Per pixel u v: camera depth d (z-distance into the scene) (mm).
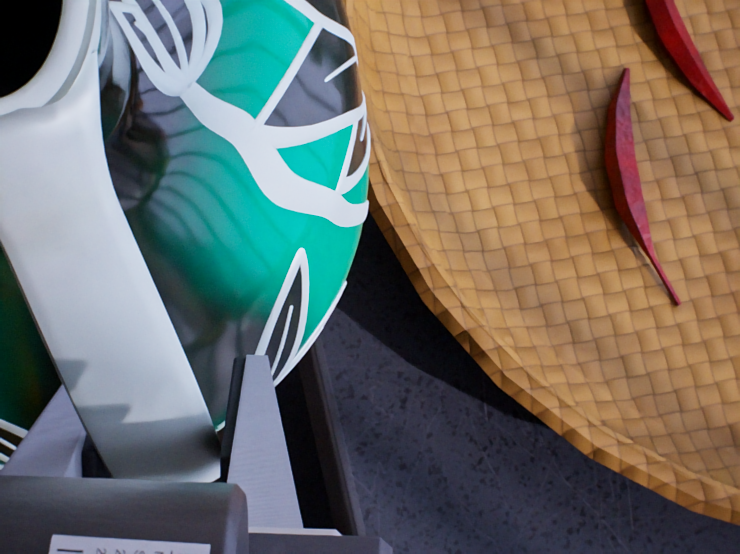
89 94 225
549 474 589
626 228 616
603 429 551
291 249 330
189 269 316
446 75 626
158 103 294
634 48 639
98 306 243
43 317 243
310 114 325
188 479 298
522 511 583
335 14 335
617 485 590
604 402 589
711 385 601
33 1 384
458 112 622
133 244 240
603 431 551
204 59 303
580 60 635
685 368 602
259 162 315
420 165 609
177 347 258
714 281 613
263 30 313
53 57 220
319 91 327
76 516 183
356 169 345
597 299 606
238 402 288
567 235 612
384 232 567
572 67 633
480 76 627
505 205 613
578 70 633
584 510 586
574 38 637
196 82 302
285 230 327
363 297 600
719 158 629
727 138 632
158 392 263
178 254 312
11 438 334
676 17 636
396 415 588
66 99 224
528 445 591
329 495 605
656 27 636
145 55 291
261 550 214
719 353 605
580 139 624
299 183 326
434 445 587
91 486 190
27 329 312
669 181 624
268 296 332
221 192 312
